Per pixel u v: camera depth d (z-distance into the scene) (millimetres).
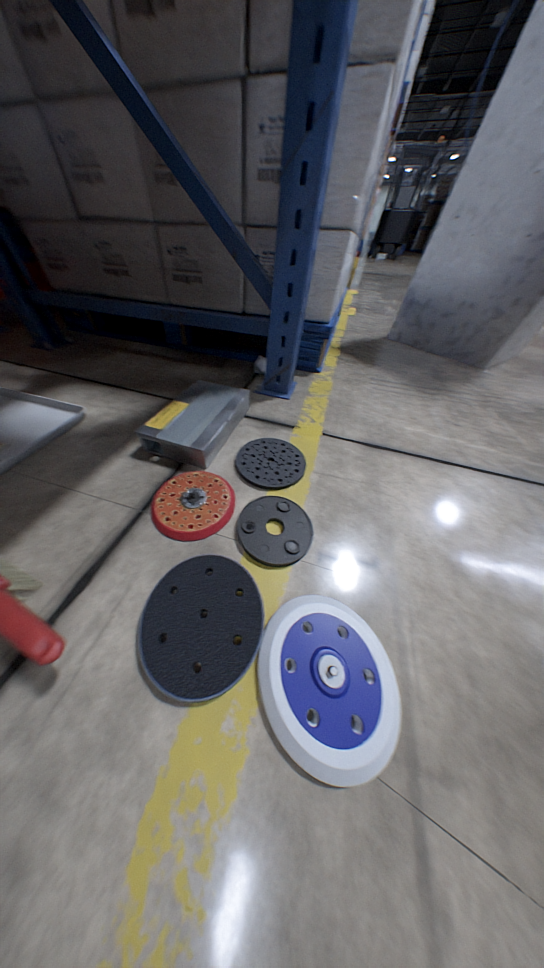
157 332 987
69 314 965
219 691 214
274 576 304
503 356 877
